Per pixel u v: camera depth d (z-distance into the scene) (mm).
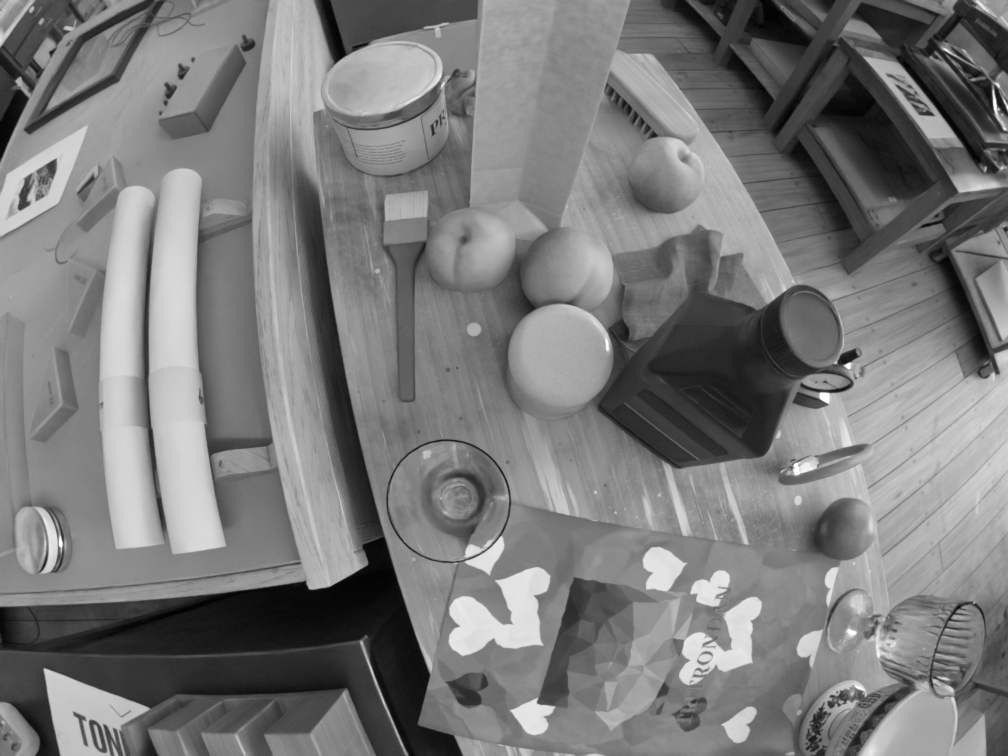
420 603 350
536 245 374
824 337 172
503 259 372
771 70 1546
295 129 518
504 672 332
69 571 328
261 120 408
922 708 233
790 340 171
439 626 344
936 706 219
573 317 337
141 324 367
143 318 374
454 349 412
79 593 322
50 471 359
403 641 506
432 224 448
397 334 406
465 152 476
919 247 1522
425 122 409
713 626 342
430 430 392
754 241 454
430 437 390
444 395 400
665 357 246
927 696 229
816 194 1581
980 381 1363
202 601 881
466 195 459
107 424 306
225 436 384
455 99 482
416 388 402
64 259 440
